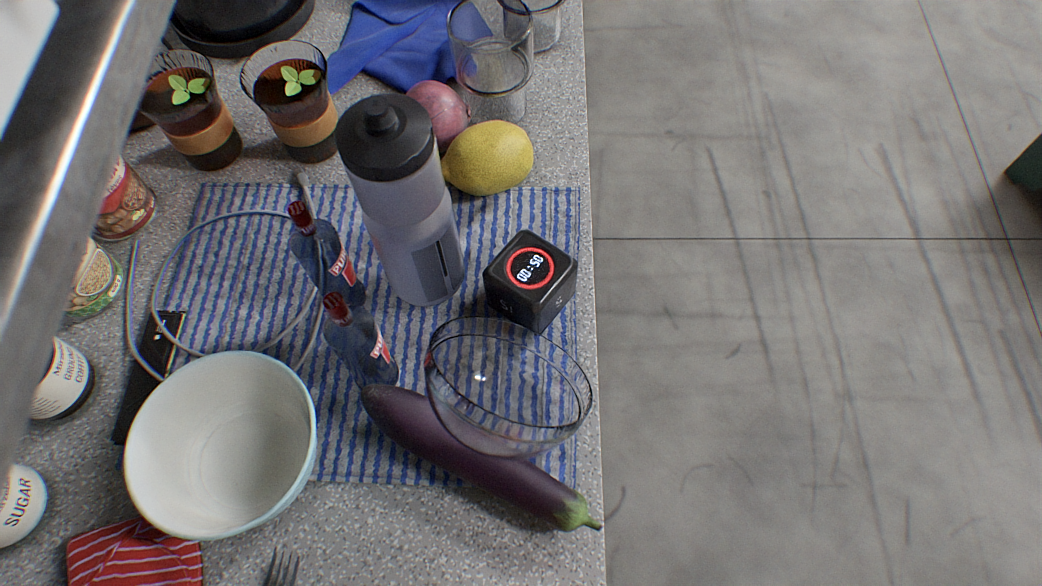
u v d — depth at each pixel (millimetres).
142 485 514
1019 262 1683
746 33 2065
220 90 789
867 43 2036
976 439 1486
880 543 1394
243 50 801
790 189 1800
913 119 1898
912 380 1552
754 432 1507
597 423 598
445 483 574
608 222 1767
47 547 561
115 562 539
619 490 1458
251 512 549
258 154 744
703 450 1492
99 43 278
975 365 1564
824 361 1578
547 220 691
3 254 232
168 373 622
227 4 759
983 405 1520
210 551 557
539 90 776
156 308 661
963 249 1704
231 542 560
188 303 658
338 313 484
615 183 1823
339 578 545
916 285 1662
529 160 673
